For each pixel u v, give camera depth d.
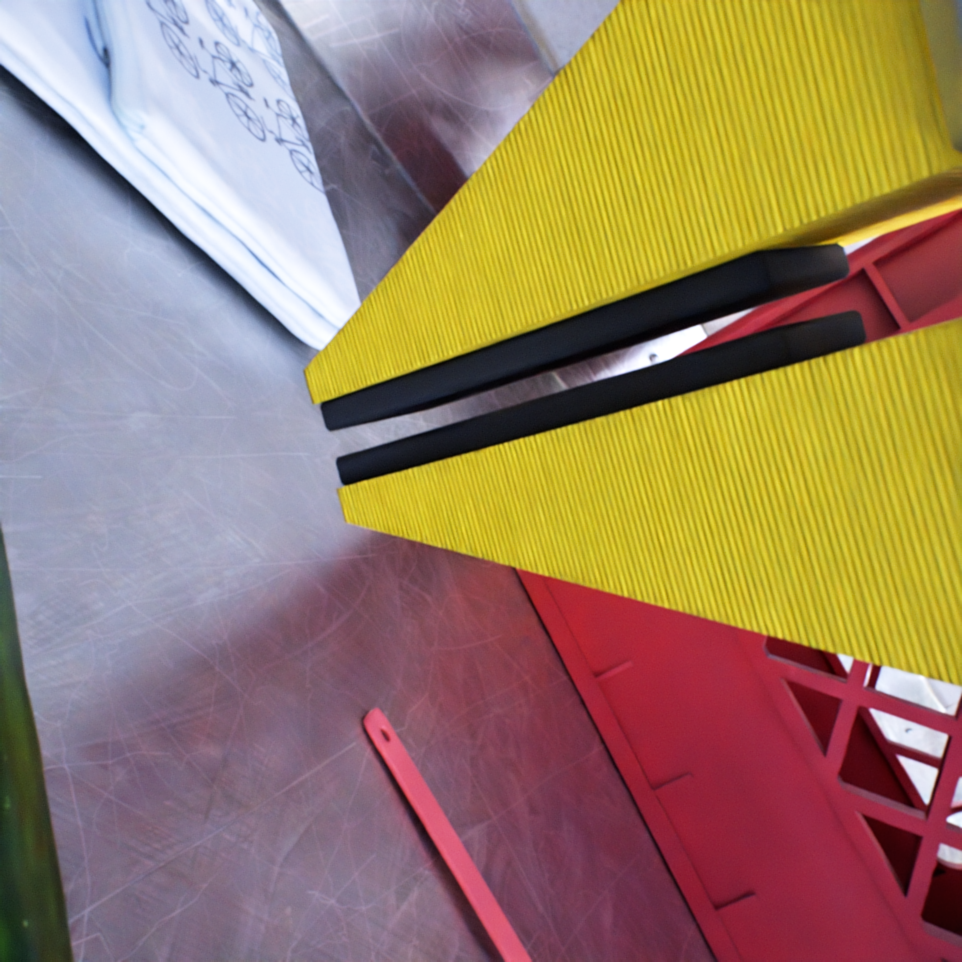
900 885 0.411
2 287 0.235
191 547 0.246
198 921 0.190
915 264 0.418
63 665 0.192
